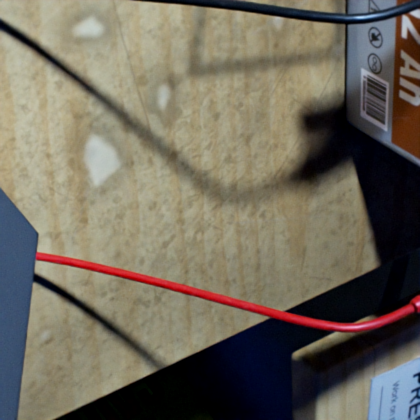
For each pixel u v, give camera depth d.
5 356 0.089
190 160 0.500
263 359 1.306
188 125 0.491
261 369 1.319
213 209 0.520
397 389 0.656
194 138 0.496
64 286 0.492
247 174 0.522
